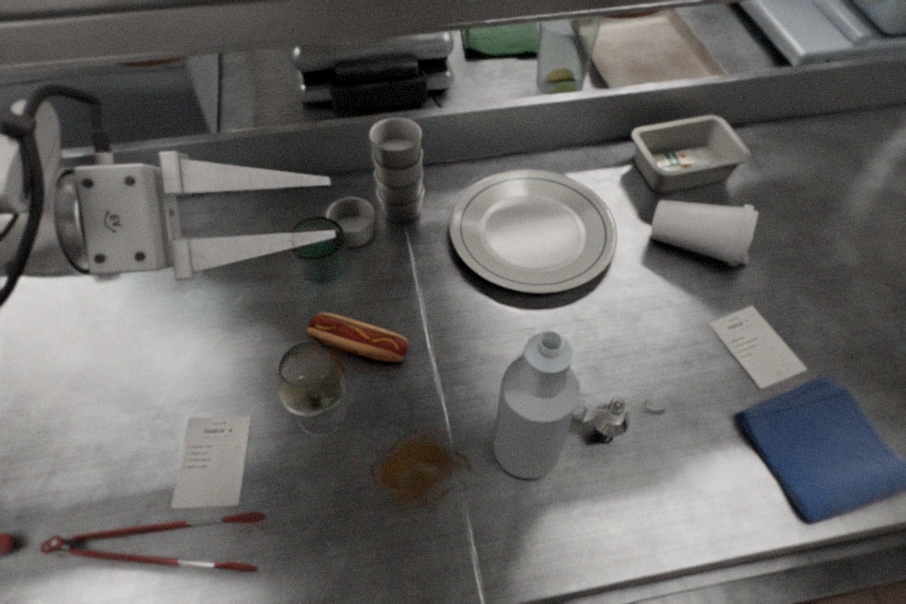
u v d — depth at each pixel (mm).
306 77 1218
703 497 809
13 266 406
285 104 1258
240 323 954
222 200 1103
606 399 888
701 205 1007
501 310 974
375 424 861
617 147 1197
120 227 431
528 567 757
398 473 821
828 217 1097
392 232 1065
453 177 1144
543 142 1181
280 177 457
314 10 505
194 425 856
